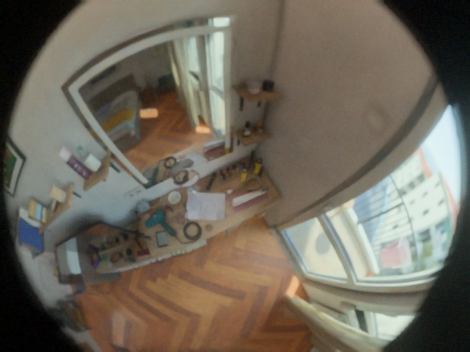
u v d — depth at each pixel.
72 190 0.365
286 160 0.807
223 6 0.197
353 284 0.471
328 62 0.273
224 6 0.198
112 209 0.767
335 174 0.486
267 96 0.529
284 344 0.664
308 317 0.530
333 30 0.158
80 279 0.425
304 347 0.542
